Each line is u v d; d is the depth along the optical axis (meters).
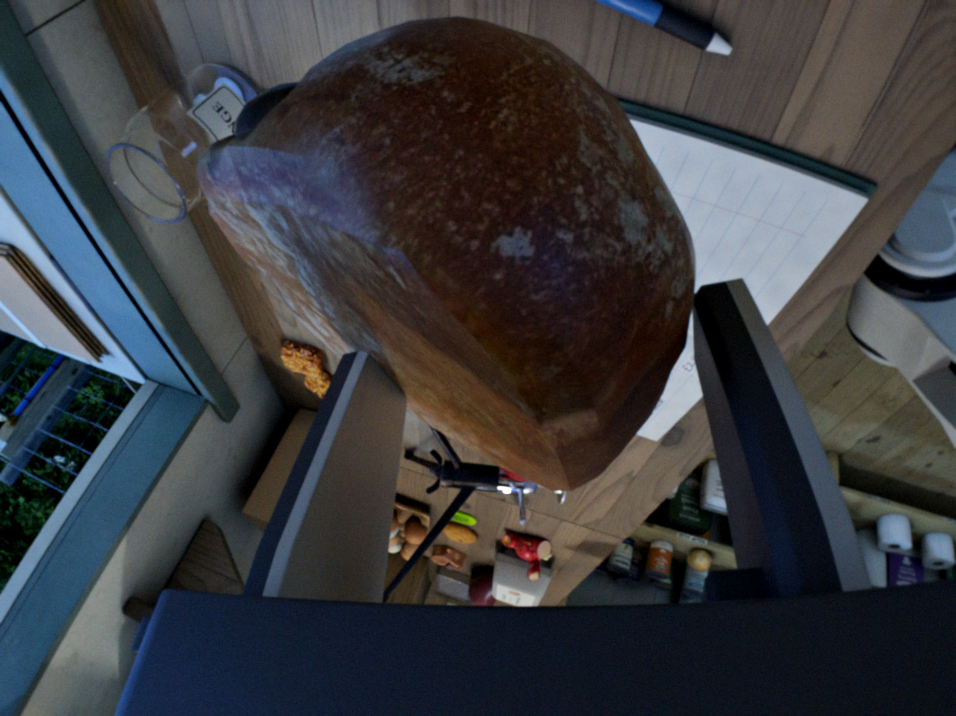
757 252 0.289
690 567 1.613
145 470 0.565
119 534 0.525
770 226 0.273
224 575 0.630
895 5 0.167
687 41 0.217
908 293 0.507
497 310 0.058
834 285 0.292
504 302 0.057
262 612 0.059
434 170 0.054
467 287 0.057
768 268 0.294
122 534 0.530
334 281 0.080
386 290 0.067
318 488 0.088
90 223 0.386
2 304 0.580
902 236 0.514
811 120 0.226
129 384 1.121
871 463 1.598
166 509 0.596
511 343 0.060
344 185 0.058
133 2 0.315
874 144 0.218
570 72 0.063
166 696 0.057
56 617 0.477
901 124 0.204
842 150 0.229
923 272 0.489
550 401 0.067
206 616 0.062
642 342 0.070
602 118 0.060
